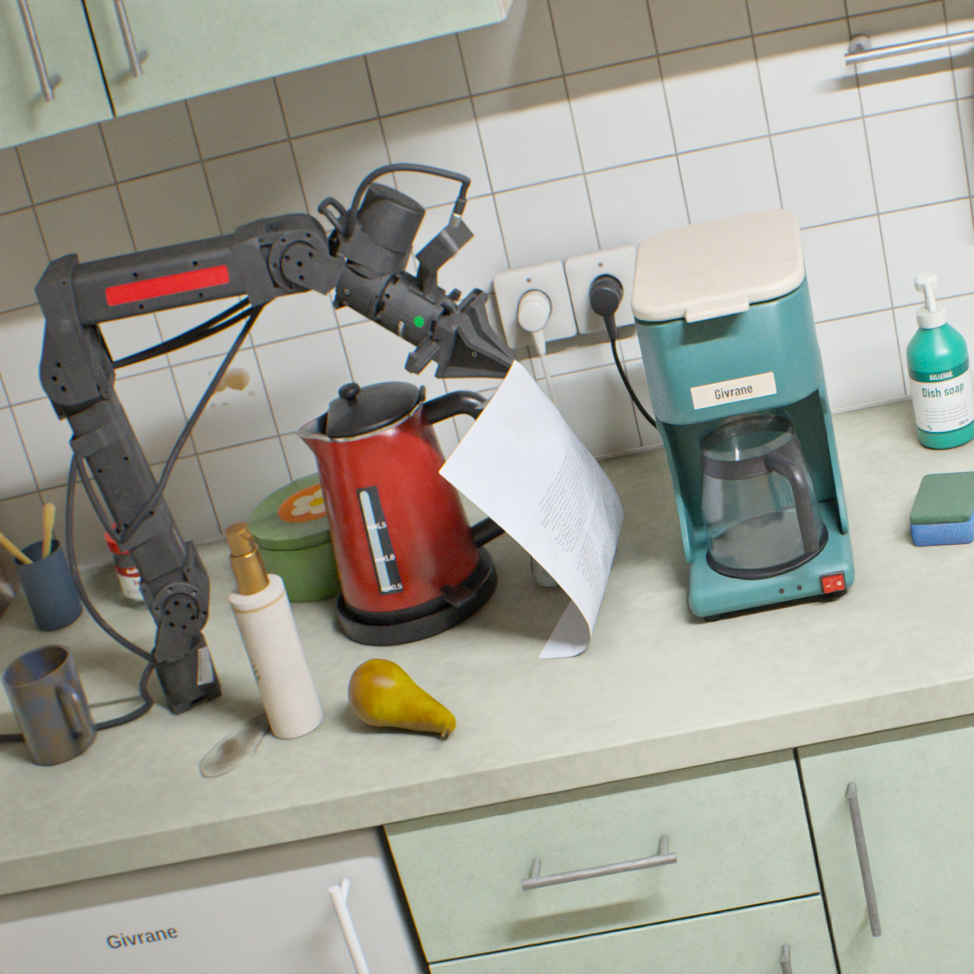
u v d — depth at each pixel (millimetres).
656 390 1883
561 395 2324
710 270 1886
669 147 2192
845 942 1966
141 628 2219
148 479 1934
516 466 1916
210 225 2196
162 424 2306
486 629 2062
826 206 2236
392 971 1968
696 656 1939
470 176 2193
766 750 1845
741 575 1968
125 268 1830
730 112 2178
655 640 1979
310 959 1956
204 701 2045
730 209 2231
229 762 1929
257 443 2326
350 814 1851
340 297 1912
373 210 1876
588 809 1876
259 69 1816
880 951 1974
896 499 2141
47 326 1813
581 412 2336
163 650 1988
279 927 1936
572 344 2295
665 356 1855
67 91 1809
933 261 2274
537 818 1877
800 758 1863
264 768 1908
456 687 1972
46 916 1915
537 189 2205
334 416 2019
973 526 2031
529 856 1897
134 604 2277
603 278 2224
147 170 2160
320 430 2058
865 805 1892
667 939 1952
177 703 2029
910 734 1858
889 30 2145
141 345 2258
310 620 2155
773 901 1945
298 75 2124
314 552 2162
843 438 2293
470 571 2098
